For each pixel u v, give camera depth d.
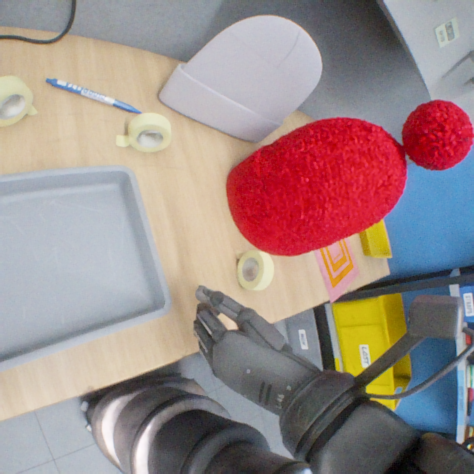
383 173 0.248
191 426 0.672
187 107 0.339
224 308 0.207
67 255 0.252
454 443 0.092
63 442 0.990
